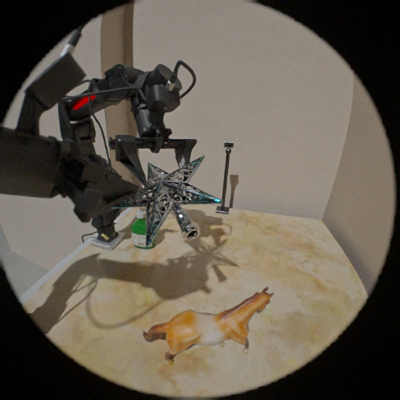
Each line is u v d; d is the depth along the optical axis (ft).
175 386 0.822
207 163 3.003
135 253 1.875
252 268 1.712
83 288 1.421
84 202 0.377
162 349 1.031
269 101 2.421
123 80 1.063
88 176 0.447
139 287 1.480
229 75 2.420
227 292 1.458
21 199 3.912
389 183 1.395
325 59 1.999
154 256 1.843
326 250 1.934
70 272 1.569
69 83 0.409
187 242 2.071
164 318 1.234
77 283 1.462
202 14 2.161
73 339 1.011
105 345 1.016
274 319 1.220
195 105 2.699
